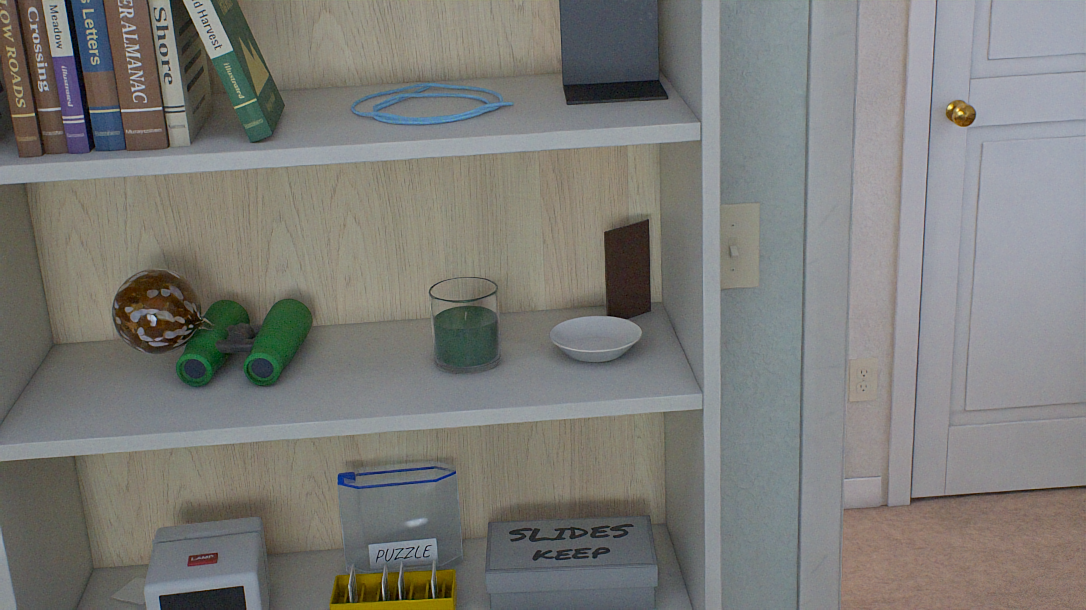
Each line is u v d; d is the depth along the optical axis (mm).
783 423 1912
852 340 3437
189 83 1472
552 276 1793
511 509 1904
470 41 1683
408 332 1756
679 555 1819
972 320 3446
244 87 1427
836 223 1806
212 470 1854
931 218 3343
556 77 1680
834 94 1746
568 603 1729
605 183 1755
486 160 1734
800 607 1998
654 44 1607
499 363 1651
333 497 1880
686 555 1756
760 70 1742
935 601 3186
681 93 1551
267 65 1676
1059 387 3525
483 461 1876
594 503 1909
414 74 1692
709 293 1501
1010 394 3523
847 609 3172
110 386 1643
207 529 1758
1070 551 3357
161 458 1843
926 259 3378
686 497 1722
